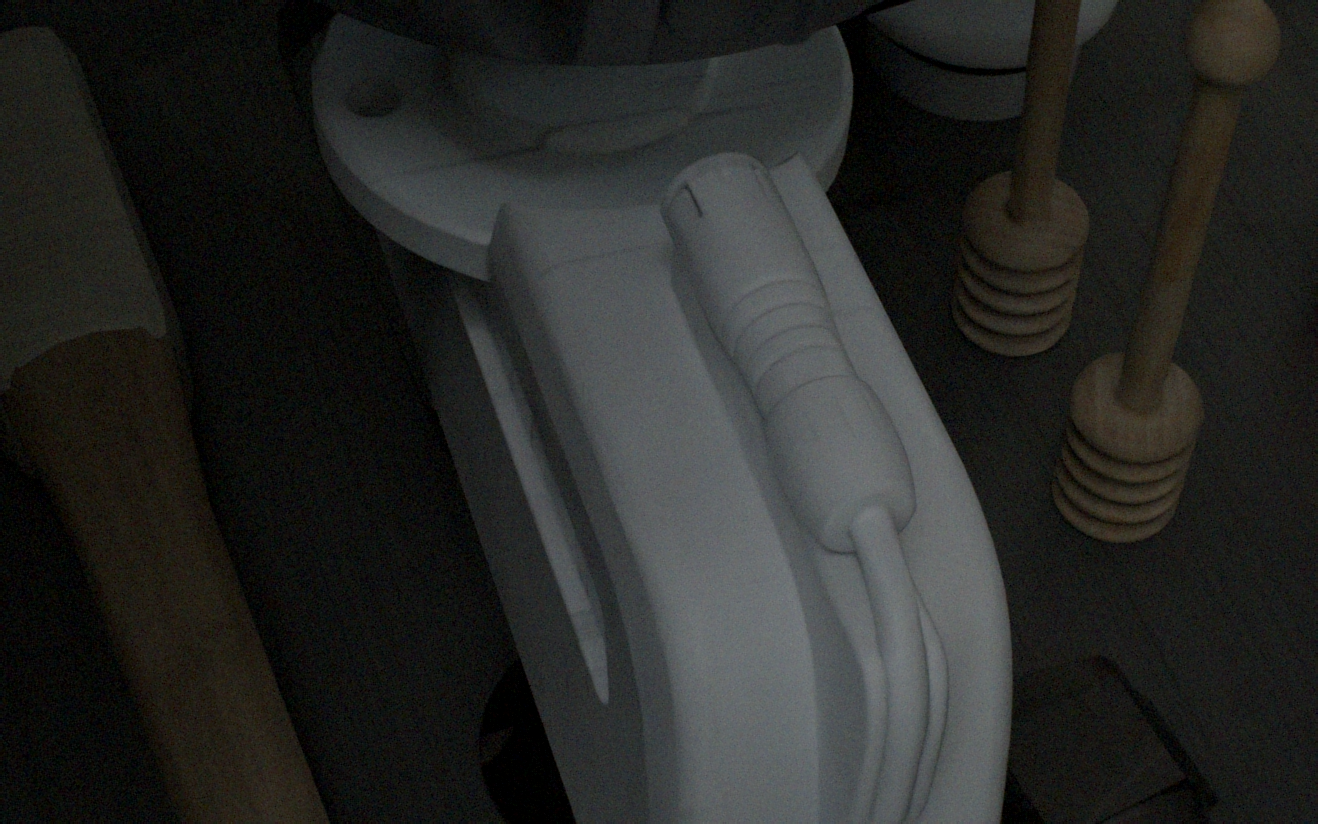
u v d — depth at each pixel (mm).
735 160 245
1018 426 409
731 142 285
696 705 233
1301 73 455
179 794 346
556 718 292
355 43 295
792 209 266
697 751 235
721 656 232
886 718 221
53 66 405
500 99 285
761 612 233
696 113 288
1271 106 451
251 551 397
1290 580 390
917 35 431
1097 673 344
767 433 228
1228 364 416
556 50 236
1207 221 342
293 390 416
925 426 246
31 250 386
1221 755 372
